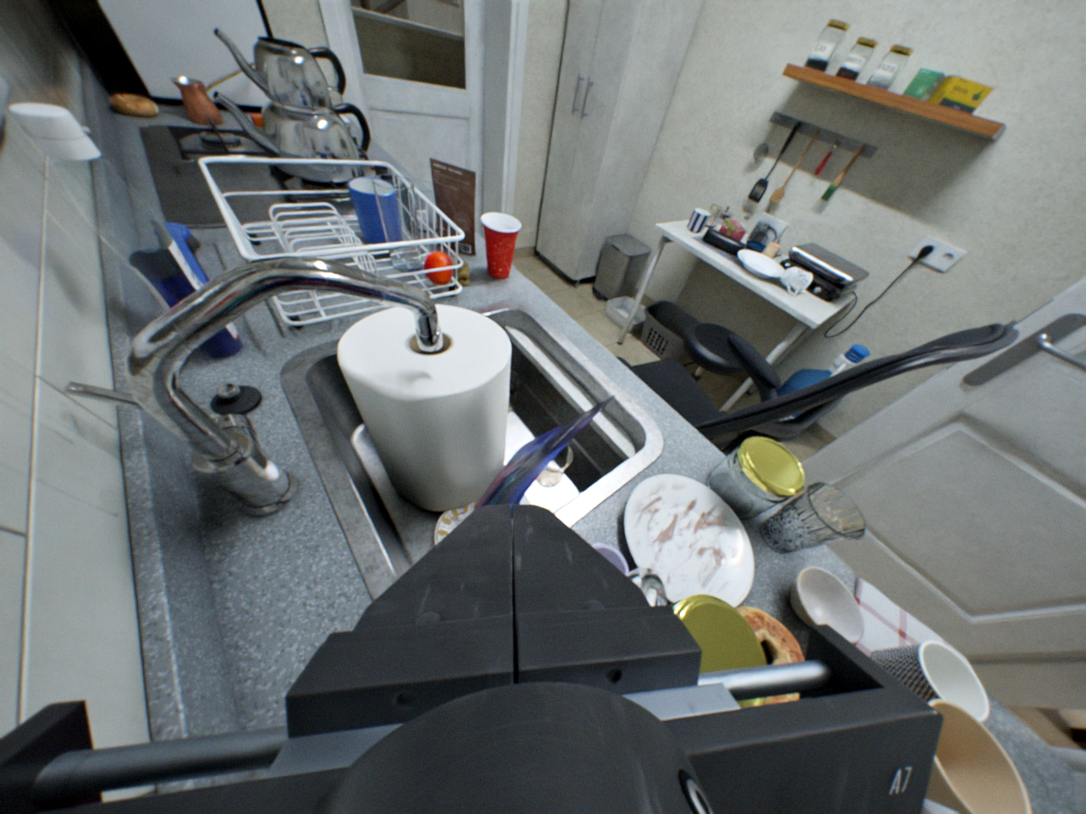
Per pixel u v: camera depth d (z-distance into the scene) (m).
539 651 0.057
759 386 1.135
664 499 0.433
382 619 0.071
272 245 0.615
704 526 0.424
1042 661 1.079
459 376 0.366
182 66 0.889
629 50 1.546
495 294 0.668
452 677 0.051
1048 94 1.065
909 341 1.535
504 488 0.220
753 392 2.165
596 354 0.613
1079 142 1.057
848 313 1.664
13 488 0.192
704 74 1.731
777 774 0.051
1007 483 0.962
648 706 0.055
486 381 0.370
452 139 2.028
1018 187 1.170
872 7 1.255
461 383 0.358
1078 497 0.876
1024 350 0.842
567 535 0.112
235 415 0.319
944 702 0.272
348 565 0.318
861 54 1.234
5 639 0.156
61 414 0.250
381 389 0.335
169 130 0.811
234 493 0.297
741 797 0.050
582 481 0.622
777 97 1.553
